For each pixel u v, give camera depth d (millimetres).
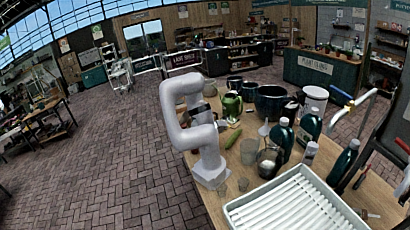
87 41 5849
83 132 2942
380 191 404
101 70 6340
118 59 4959
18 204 1270
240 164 736
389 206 331
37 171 1945
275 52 6368
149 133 2575
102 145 2446
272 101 879
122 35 6431
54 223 1164
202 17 7384
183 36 7118
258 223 475
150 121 2910
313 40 4546
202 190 643
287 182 575
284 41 4823
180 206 1423
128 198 1534
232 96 1122
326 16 3639
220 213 542
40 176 1837
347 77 2071
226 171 685
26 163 2158
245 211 510
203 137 538
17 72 4472
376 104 2268
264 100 905
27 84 3486
